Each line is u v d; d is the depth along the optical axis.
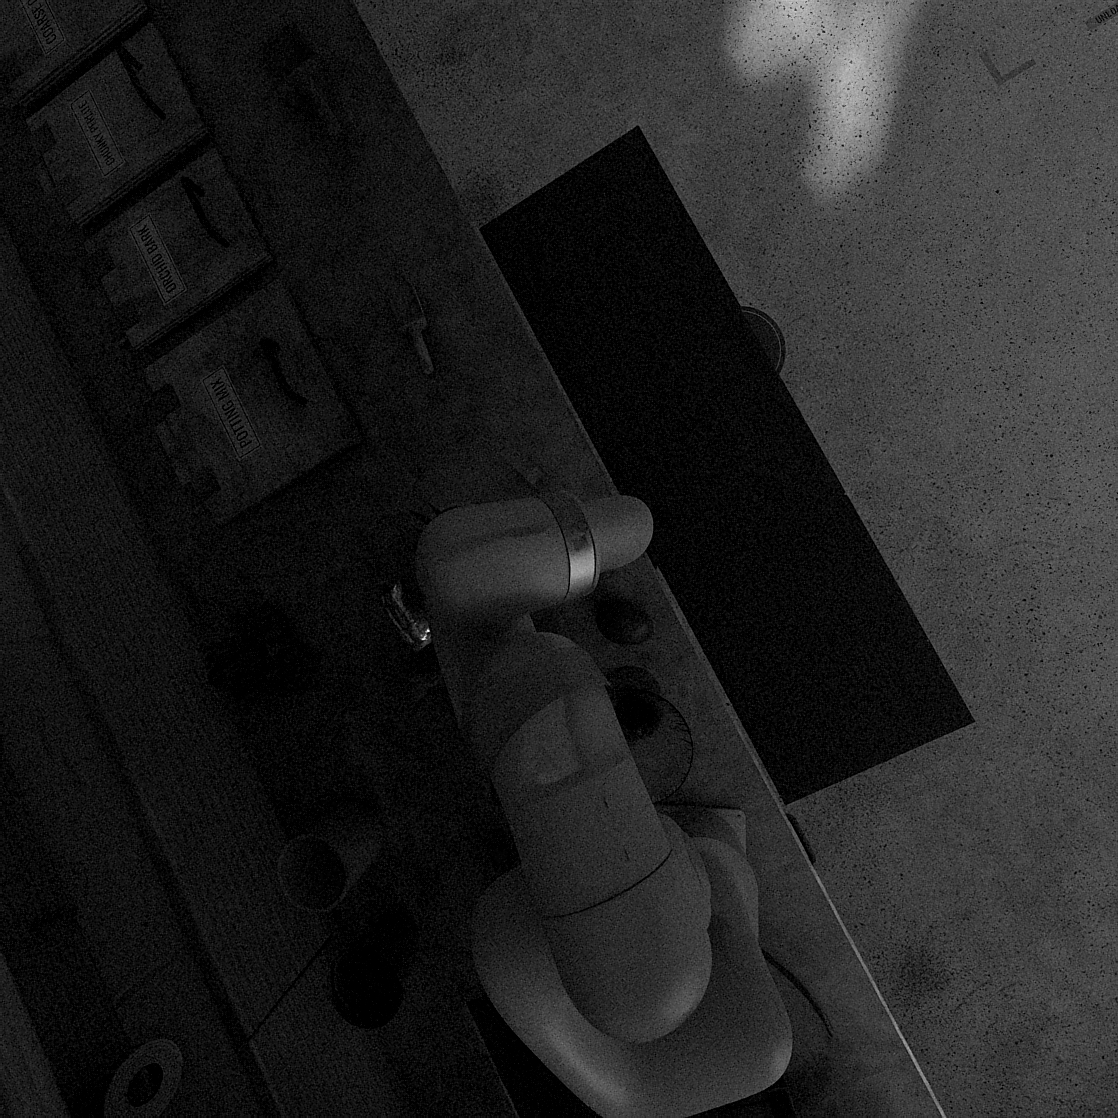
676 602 1.528
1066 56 1.376
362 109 0.710
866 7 1.448
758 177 1.491
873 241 1.446
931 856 1.428
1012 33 1.394
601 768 0.248
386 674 0.706
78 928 0.478
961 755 1.417
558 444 0.671
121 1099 0.421
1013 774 1.398
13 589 0.584
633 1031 0.214
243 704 0.672
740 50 1.498
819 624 1.466
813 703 1.468
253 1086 0.560
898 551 1.439
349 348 0.713
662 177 1.529
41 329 0.765
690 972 0.221
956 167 1.415
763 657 1.487
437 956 0.697
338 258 0.715
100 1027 0.459
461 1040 0.692
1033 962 1.392
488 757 0.263
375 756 0.709
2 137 0.797
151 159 0.737
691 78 1.518
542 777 0.243
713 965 0.419
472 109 1.616
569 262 1.567
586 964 0.222
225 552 0.742
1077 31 1.372
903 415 1.436
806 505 1.470
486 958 0.315
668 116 1.528
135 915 0.541
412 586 0.701
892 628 1.438
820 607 1.464
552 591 0.310
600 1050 0.367
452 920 0.693
